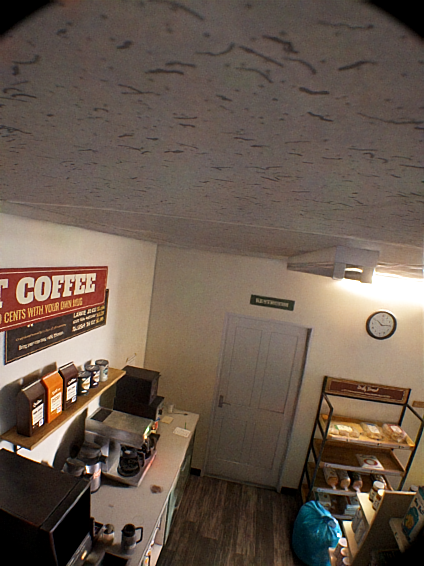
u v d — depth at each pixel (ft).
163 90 0.437
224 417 10.834
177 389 10.730
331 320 9.606
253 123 0.515
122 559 4.596
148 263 9.824
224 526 8.626
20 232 4.260
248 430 10.674
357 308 9.432
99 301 6.907
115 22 0.287
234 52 0.327
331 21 0.248
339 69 0.325
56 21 0.279
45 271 4.903
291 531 8.608
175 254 10.312
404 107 0.371
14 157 0.905
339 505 9.250
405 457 9.518
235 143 0.621
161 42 0.321
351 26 0.248
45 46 0.330
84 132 0.648
